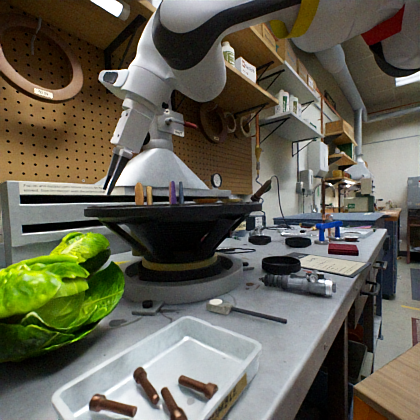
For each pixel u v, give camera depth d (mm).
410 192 3483
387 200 4174
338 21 364
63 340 196
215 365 195
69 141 663
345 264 482
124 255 647
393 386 399
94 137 715
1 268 545
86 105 697
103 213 295
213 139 1031
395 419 346
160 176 766
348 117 3945
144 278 379
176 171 821
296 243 657
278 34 393
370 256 560
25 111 586
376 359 1480
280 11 331
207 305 294
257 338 233
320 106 2671
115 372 176
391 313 2066
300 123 1541
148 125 437
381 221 1455
